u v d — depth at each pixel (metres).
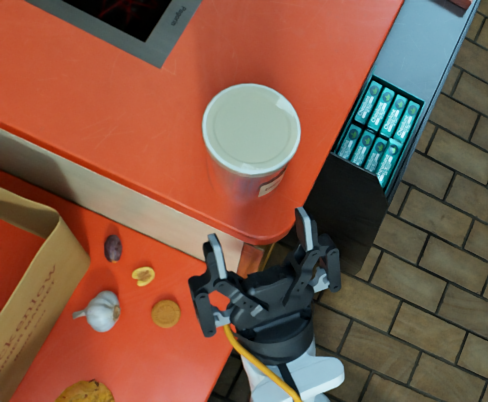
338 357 1.902
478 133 2.184
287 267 0.708
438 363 1.985
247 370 0.748
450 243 2.075
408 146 1.375
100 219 1.214
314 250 0.687
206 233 1.060
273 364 0.724
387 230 2.023
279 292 0.699
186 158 0.987
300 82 1.064
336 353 1.903
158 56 1.005
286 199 1.019
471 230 2.105
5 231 1.165
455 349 2.009
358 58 1.103
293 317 0.727
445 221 2.085
